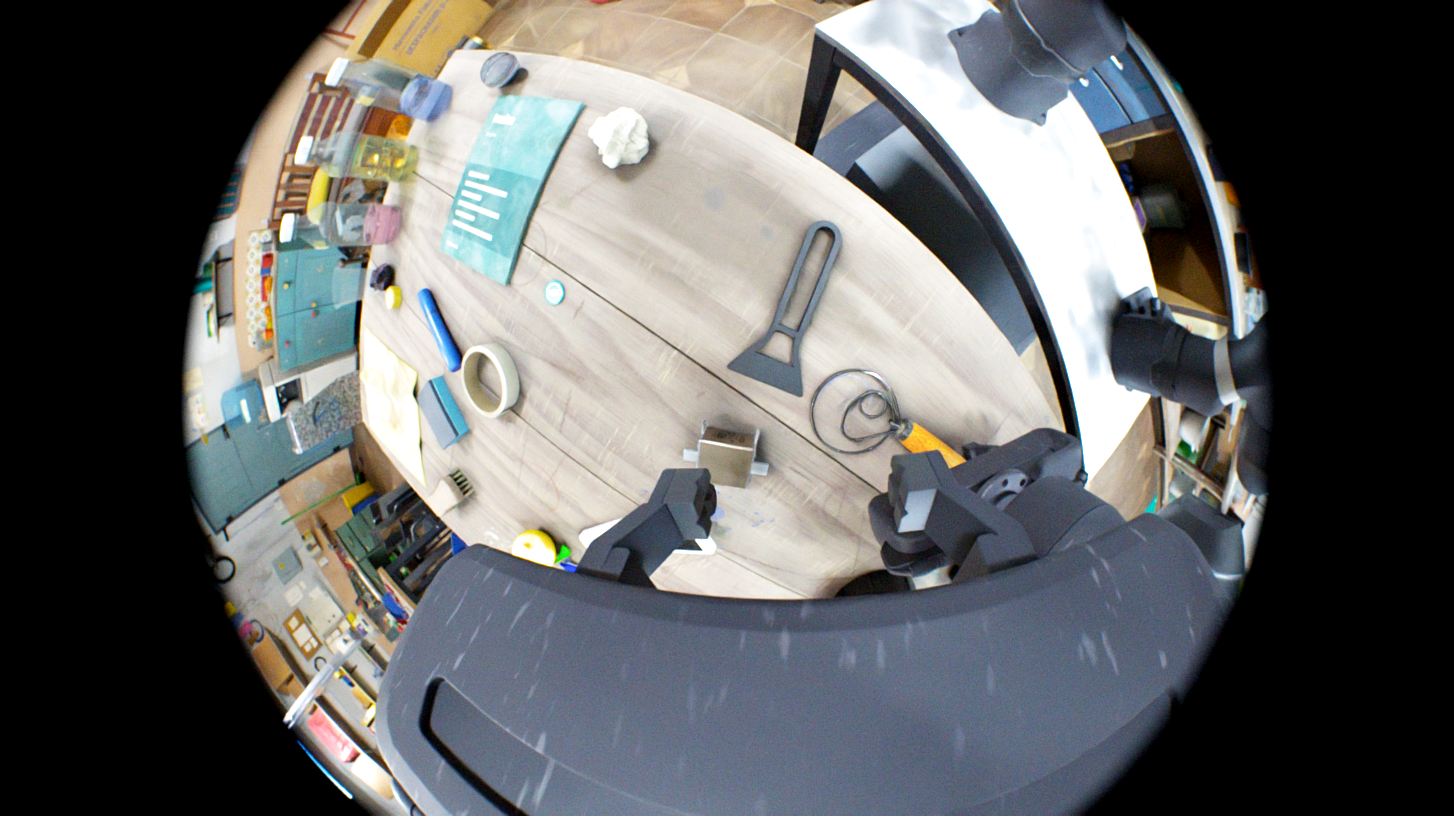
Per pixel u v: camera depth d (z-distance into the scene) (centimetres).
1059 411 92.7
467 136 21.5
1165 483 78.8
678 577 37.3
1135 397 26.5
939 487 6.6
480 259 26.0
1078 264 23.7
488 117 20.1
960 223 54.5
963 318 23.5
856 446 28.7
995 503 16.4
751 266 24.6
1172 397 13.9
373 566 138.7
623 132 18.6
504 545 41.7
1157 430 79.4
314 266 61.2
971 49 14.6
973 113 20.6
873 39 19.2
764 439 29.5
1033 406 24.8
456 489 35.0
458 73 17.4
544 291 27.2
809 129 45.7
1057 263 24.7
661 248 24.9
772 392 27.9
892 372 26.0
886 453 28.5
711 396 28.7
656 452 31.3
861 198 21.6
